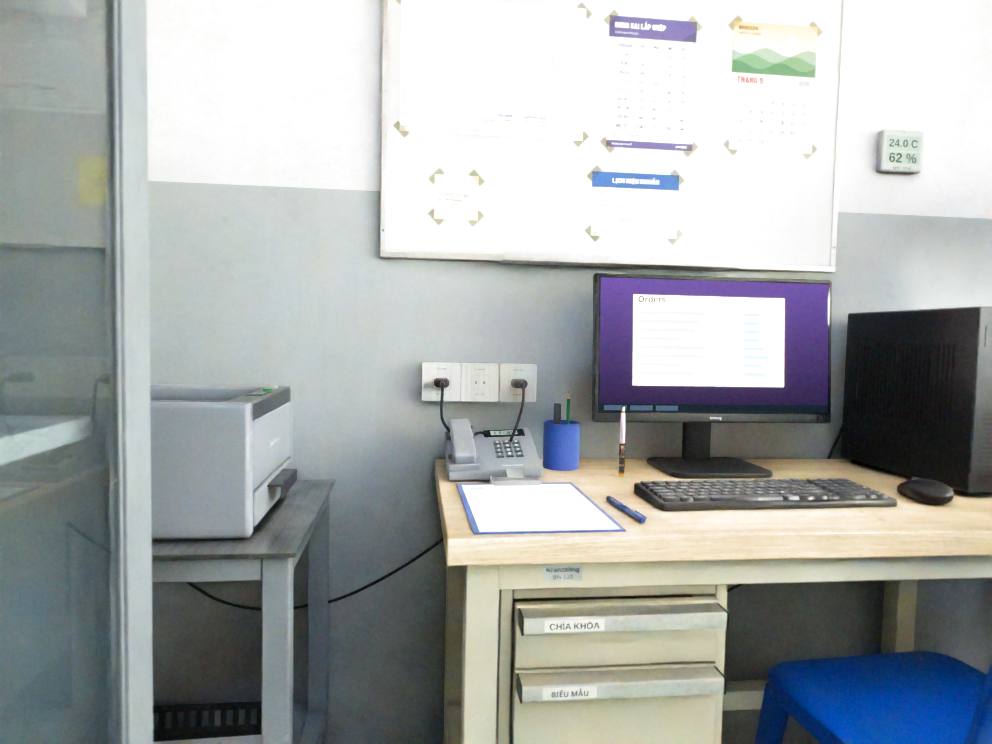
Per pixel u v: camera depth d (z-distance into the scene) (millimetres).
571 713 993
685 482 1210
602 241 1539
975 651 1734
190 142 1439
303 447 1505
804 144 1580
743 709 1560
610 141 1526
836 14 1571
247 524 1027
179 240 1448
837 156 1589
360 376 1510
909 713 1040
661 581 998
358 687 1551
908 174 1634
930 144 1636
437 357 1528
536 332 1551
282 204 1468
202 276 1458
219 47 1434
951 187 1649
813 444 1647
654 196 1546
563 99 1508
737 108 1556
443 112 1479
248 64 1443
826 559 1027
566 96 1508
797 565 1022
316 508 1220
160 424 1002
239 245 1463
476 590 965
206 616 1502
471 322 1532
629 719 1004
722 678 980
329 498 1452
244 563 977
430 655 1567
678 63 1534
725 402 1424
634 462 1527
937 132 1637
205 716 1408
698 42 1537
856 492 1177
